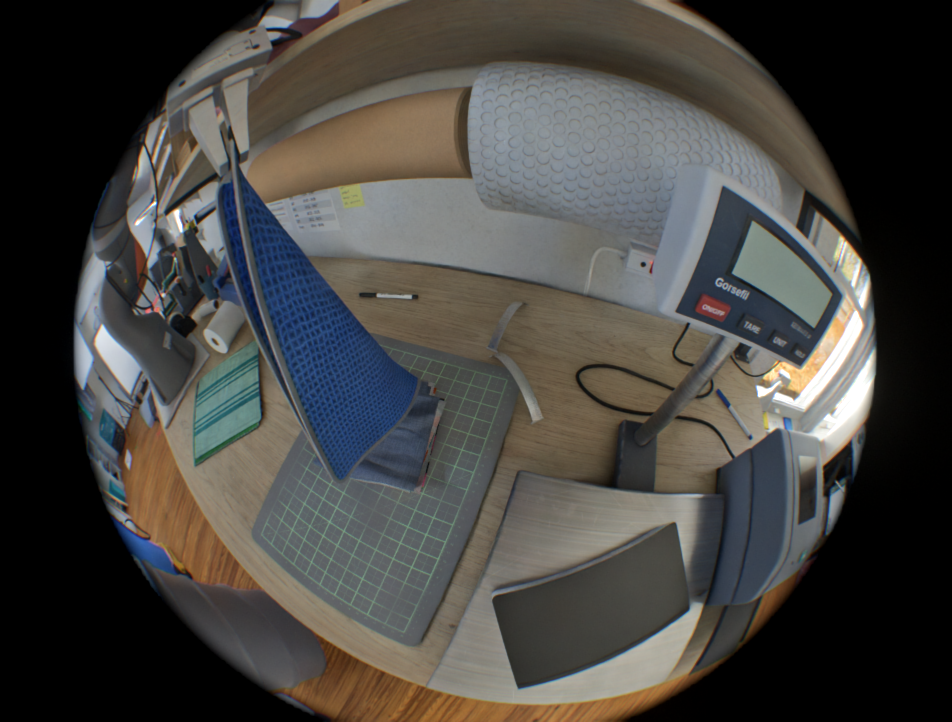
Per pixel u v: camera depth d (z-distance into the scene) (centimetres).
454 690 8.8
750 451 20.4
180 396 38.0
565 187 19.2
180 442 30.7
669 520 21.1
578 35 9.4
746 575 7.8
